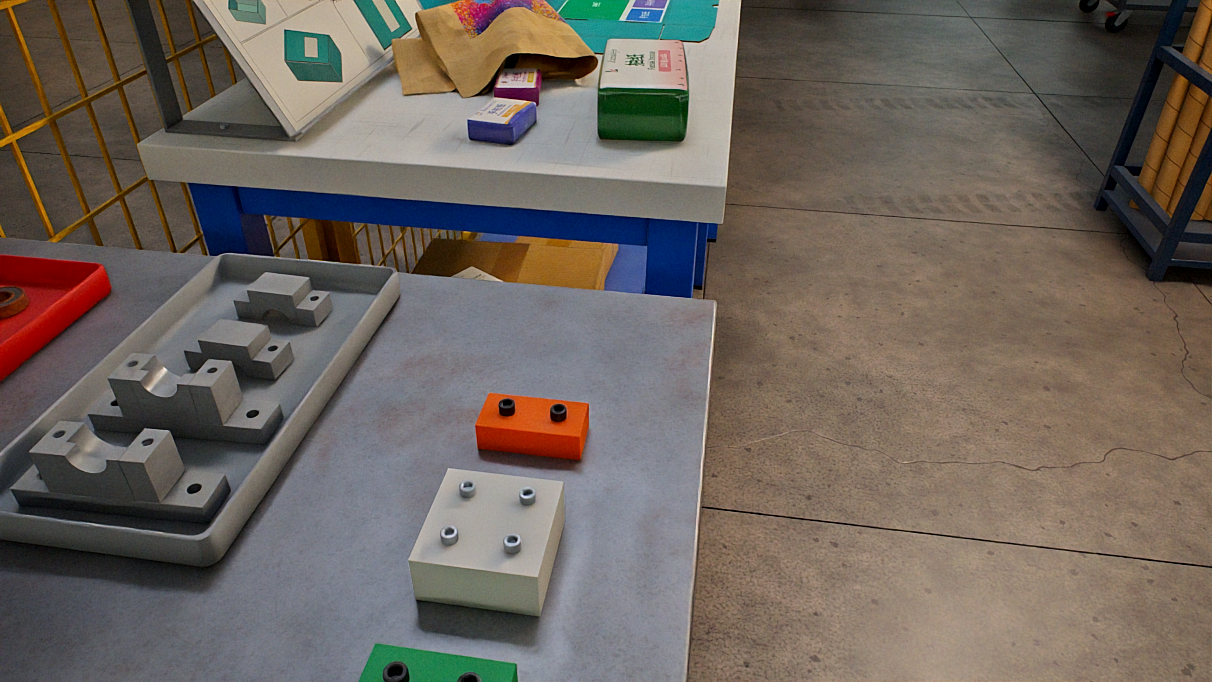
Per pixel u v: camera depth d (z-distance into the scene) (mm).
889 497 1542
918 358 1905
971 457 1633
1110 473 1600
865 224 2459
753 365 1876
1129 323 2034
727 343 1947
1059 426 1713
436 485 448
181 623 375
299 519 427
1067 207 2568
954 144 2987
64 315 561
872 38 4139
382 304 570
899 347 1940
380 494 442
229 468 453
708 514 1502
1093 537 1466
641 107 829
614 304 599
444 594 381
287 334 559
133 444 408
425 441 477
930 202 2587
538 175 792
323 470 457
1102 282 2195
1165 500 1542
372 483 449
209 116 906
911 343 1954
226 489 433
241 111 920
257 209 904
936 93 3452
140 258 648
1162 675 1244
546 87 998
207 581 394
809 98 3384
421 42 1028
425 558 372
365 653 363
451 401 507
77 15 4356
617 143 853
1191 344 1962
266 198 895
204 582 394
